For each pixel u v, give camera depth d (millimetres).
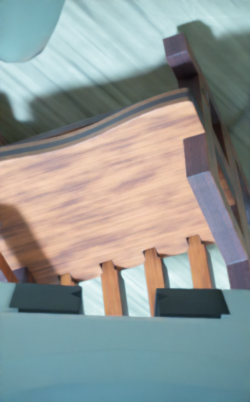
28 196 248
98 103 271
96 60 263
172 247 258
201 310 156
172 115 235
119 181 246
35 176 245
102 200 249
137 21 257
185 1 254
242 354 107
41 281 264
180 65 252
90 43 260
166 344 109
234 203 250
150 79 267
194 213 251
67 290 164
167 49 251
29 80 267
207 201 233
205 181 230
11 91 268
